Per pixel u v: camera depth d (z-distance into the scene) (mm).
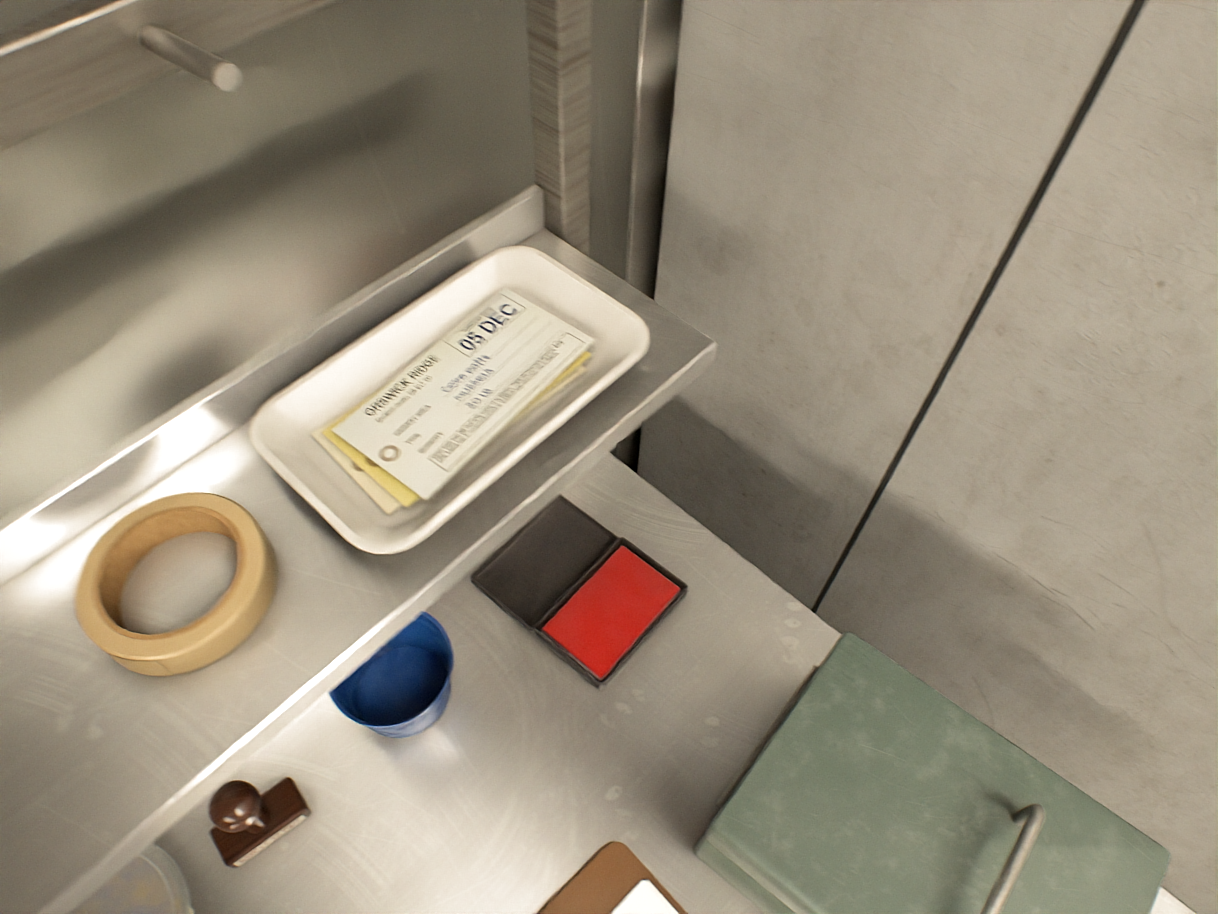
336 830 566
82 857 311
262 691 353
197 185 433
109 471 387
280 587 382
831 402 768
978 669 853
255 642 366
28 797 323
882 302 653
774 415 841
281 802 560
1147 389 535
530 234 529
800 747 514
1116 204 479
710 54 624
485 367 451
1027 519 680
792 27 561
